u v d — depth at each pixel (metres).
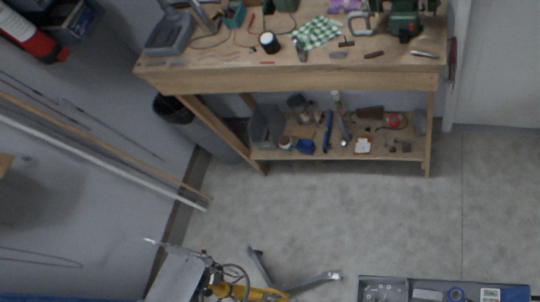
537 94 1.572
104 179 1.228
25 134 0.940
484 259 1.627
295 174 1.829
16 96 0.905
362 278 0.697
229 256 1.674
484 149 1.846
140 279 1.445
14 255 0.936
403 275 1.612
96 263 1.220
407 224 1.700
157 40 0.938
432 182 1.779
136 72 0.947
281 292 1.508
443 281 0.724
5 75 0.872
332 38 0.951
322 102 1.664
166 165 1.555
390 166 1.823
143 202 1.433
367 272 1.622
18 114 0.896
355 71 0.944
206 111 1.254
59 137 1.042
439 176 1.791
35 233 0.993
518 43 1.267
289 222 1.727
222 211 1.767
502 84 1.524
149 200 1.468
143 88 1.369
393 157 1.585
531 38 1.236
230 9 0.952
